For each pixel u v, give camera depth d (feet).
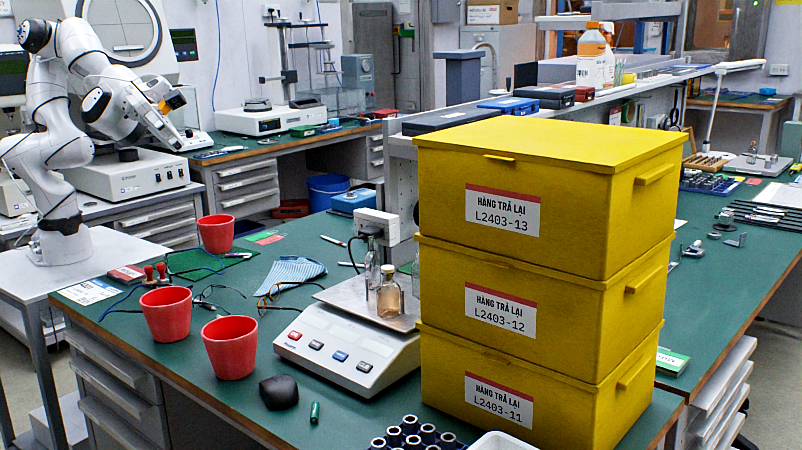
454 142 3.245
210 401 4.063
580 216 2.869
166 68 10.080
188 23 12.640
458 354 3.593
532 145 3.125
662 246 3.367
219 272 5.938
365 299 4.528
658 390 3.950
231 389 4.088
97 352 5.106
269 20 14.017
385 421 3.728
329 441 3.569
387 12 22.900
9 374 9.386
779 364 9.080
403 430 3.572
